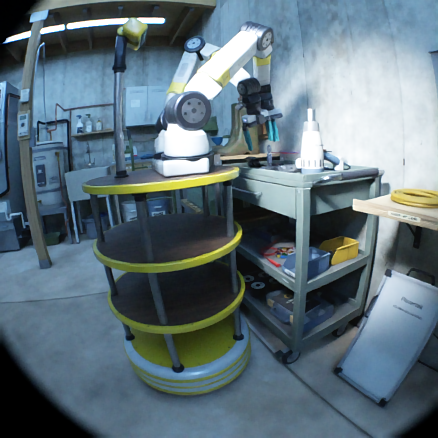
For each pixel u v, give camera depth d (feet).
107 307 4.655
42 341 3.057
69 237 8.281
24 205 8.330
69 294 4.910
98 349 3.314
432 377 2.232
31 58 4.806
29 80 4.972
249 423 2.192
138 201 2.072
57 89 8.525
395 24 2.505
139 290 2.997
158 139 3.159
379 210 2.077
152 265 2.138
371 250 3.408
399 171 3.069
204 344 3.012
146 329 2.272
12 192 7.091
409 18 2.272
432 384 2.104
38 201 7.387
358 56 3.263
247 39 2.460
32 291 4.651
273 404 2.499
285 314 3.621
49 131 7.711
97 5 5.591
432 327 2.091
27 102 5.108
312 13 3.826
